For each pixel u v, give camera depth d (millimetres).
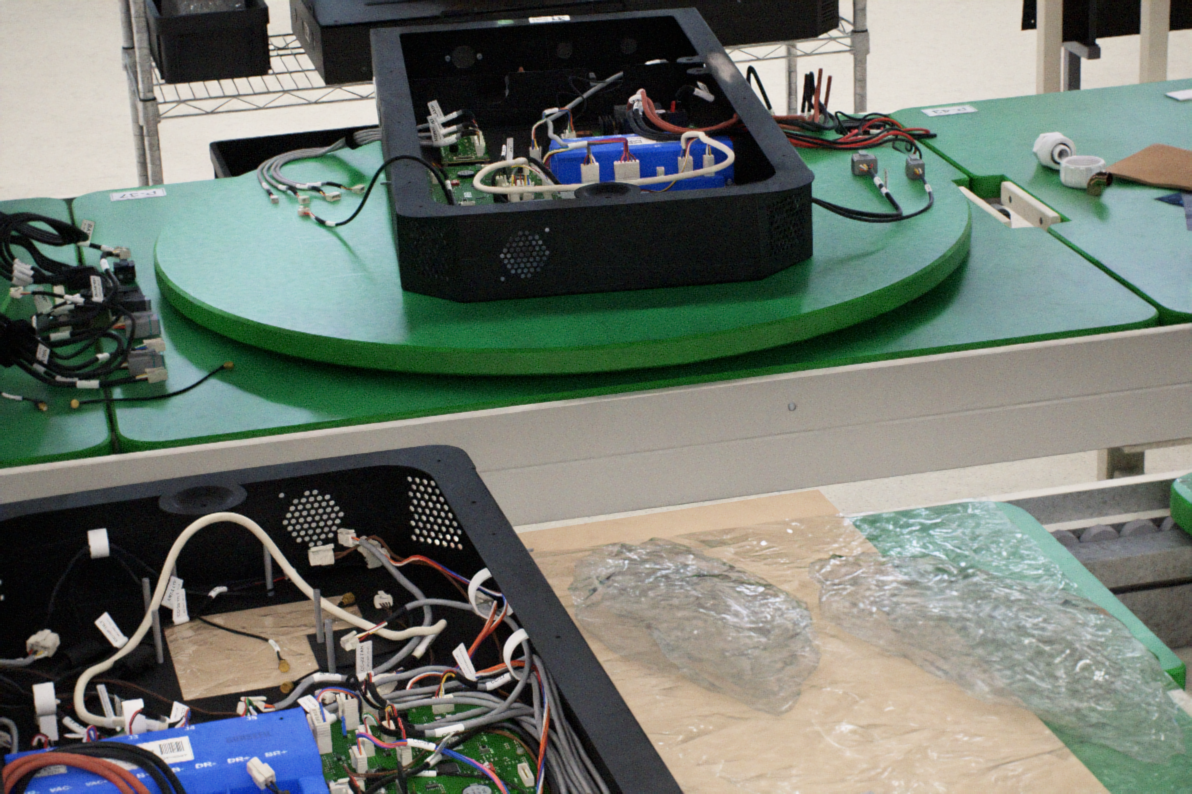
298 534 2284
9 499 2589
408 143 3098
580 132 3427
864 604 2192
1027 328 2826
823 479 2783
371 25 4583
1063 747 1947
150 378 2758
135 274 3125
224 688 2099
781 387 2738
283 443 2635
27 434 2660
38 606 2244
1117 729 1977
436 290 2871
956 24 7816
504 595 1997
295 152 3457
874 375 2757
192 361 2845
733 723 2005
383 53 3542
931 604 2194
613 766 1738
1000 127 3599
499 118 3535
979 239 3129
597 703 1823
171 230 3163
